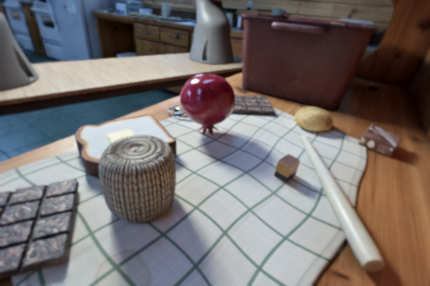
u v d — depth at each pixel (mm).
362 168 357
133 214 222
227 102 359
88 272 193
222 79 369
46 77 771
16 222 218
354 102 636
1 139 1904
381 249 235
